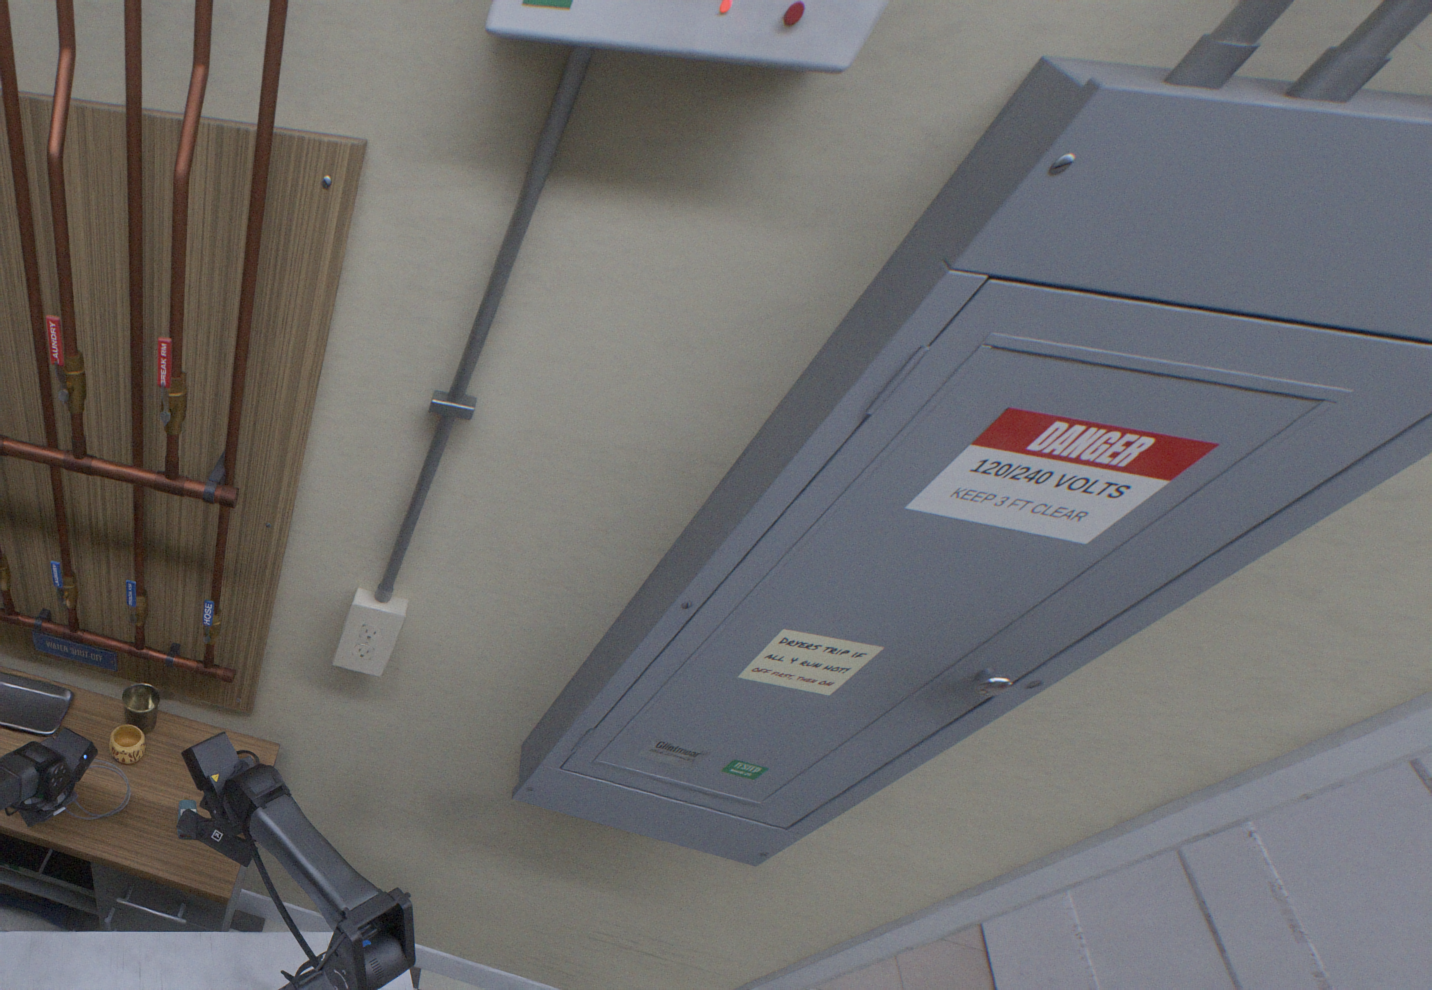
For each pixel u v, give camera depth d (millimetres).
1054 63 480
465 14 563
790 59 486
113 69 659
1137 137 440
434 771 1304
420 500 873
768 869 1226
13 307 851
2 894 1907
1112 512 592
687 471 772
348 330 769
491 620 1005
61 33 610
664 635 812
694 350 686
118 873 1290
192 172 688
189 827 1007
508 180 632
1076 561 628
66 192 737
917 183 557
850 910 1241
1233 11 432
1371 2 440
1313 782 805
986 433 577
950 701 766
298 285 736
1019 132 491
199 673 1211
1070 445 566
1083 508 596
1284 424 519
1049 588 651
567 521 858
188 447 924
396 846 1543
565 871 1418
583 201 627
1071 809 947
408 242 691
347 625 1044
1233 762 831
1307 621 701
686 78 553
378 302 739
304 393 821
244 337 759
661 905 1405
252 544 1013
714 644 802
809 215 590
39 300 803
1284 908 1464
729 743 904
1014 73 502
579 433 777
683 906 1385
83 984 1146
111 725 1372
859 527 661
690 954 1509
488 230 664
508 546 908
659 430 750
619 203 621
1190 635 742
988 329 529
